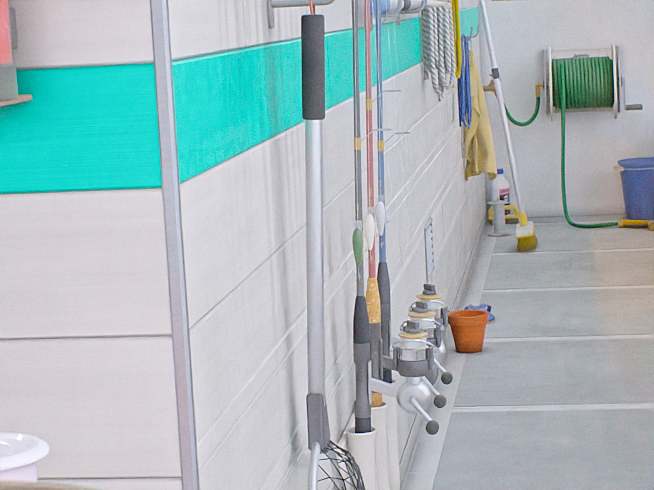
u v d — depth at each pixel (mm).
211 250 1776
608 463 3695
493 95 7785
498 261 6585
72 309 1654
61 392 1668
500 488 3552
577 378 4523
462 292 5860
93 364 1659
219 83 1845
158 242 1632
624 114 7715
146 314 1644
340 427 2717
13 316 1663
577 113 7744
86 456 1675
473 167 6248
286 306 2236
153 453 1665
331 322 2652
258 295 2037
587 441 3885
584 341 4996
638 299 5623
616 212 7787
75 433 1673
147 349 1649
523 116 7780
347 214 2888
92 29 1609
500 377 4585
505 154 7818
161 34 1599
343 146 2863
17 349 1668
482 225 7395
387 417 3007
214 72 1821
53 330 1660
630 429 3970
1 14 1534
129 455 1668
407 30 4131
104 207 1634
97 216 1636
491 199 7759
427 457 3828
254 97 2052
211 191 1786
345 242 2850
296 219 2341
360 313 2648
